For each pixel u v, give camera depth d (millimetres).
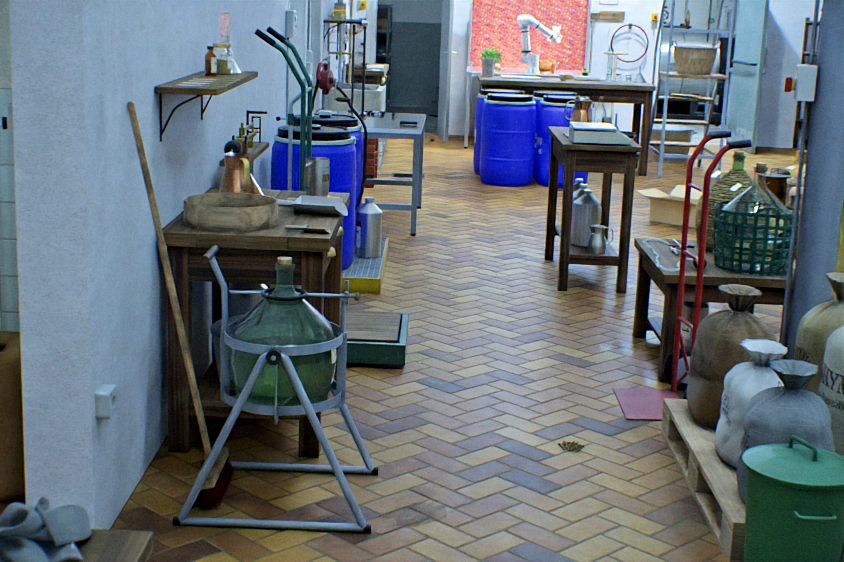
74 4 3421
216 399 4592
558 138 7469
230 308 5190
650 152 13522
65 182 3527
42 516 1800
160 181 4493
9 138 3598
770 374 4215
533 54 13895
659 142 13148
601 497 4340
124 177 3961
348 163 7147
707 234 6054
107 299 3807
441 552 3866
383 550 3865
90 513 3740
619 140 7192
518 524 4096
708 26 17746
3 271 4408
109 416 3716
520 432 4960
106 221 3760
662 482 4496
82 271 3582
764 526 3520
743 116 14811
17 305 4434
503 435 4920
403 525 4052
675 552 3927
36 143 3505
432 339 6255
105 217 3746
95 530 1892
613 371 5824
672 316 5615
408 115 9755
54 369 3646
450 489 4364
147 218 4307
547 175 11428
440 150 13881
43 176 3525
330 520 4069
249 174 4895
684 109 18440
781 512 3474
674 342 5470
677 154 12288
